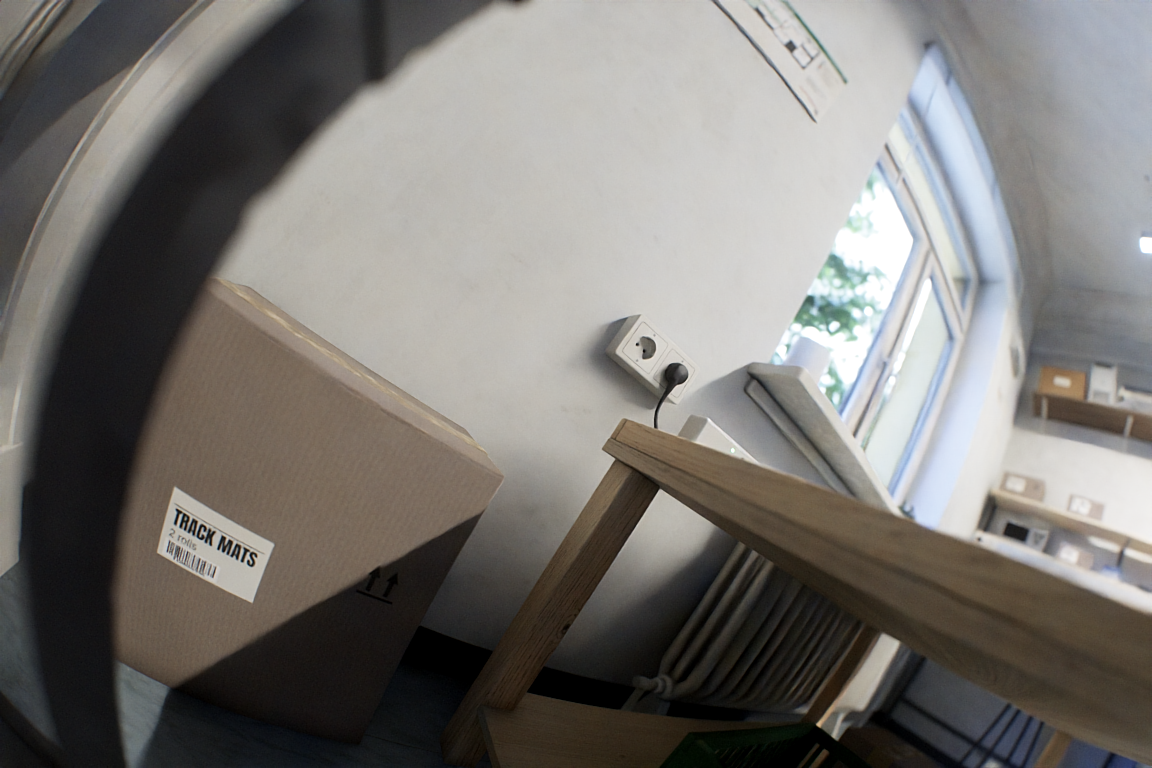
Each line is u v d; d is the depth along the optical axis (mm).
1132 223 1128
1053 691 112
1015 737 1315
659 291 678
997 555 154
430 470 348
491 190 507
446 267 507
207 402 211
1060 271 1939
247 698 262
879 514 219
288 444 264
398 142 420
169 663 200
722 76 629
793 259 815
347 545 314
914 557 190
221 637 242
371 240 445
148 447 179
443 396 547
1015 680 162
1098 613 100
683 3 541
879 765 536
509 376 589
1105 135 882
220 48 121
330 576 309
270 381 243
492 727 405
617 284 639
